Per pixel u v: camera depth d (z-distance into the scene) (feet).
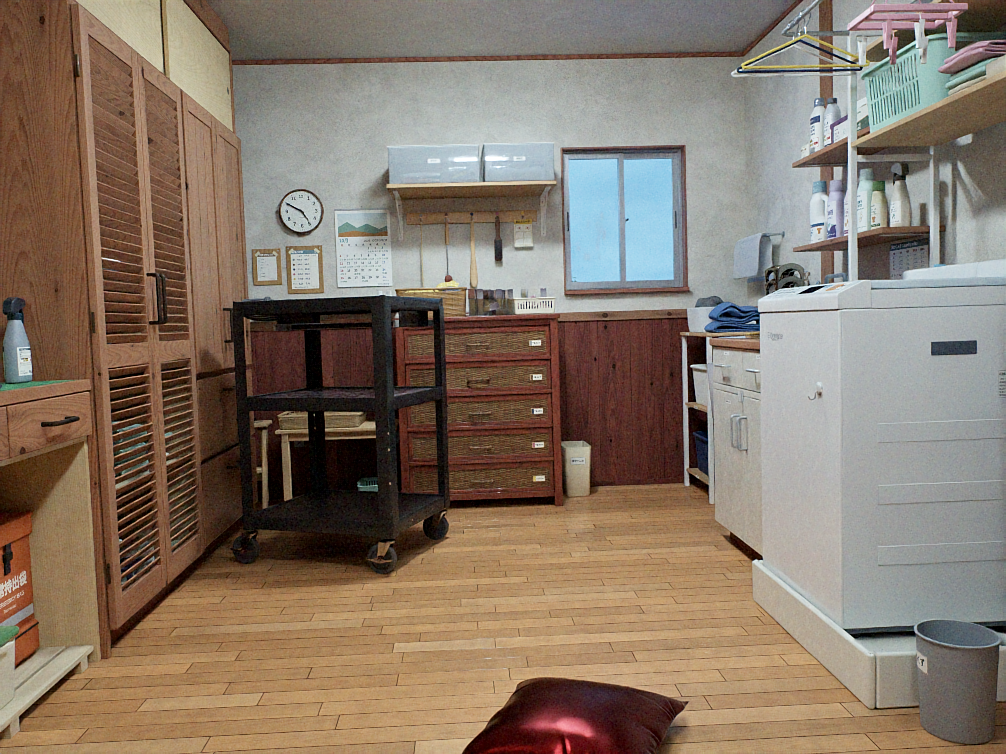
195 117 11.130
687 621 8.544
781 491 8.382
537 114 15.168
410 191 14.254
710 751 5.976
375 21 13.160
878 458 7.068
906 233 9.263
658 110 15.268
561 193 15.276
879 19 6.399
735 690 6.935
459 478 14.004
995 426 7.095
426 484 13.987
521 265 15.321
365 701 6.947
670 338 15.510
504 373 13.943
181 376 10.699
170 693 7.221
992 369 7.068
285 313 10.651
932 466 7.095
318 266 15.126
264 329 15.110
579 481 14.737
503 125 15.151
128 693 7.248
